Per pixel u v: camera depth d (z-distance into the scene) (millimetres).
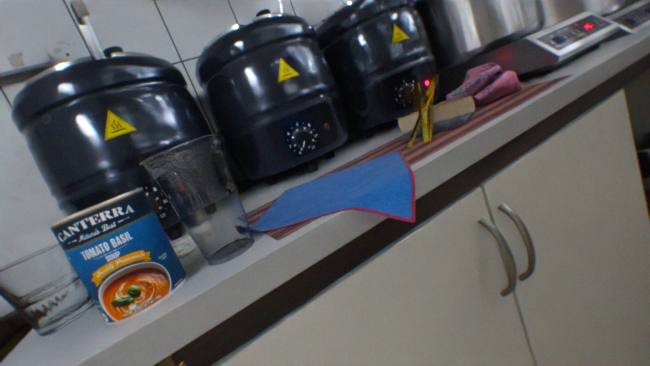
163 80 563
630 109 1072
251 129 635
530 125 493
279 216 432
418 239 411
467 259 451
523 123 486
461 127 525
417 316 410
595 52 745
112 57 510
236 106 633
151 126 520
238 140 667
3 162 658
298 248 324
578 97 554
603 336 615
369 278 377
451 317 437
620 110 640
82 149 484
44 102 473
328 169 662
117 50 583
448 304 435
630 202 661
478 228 460
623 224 648
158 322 269
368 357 377
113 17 772
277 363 328
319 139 656
